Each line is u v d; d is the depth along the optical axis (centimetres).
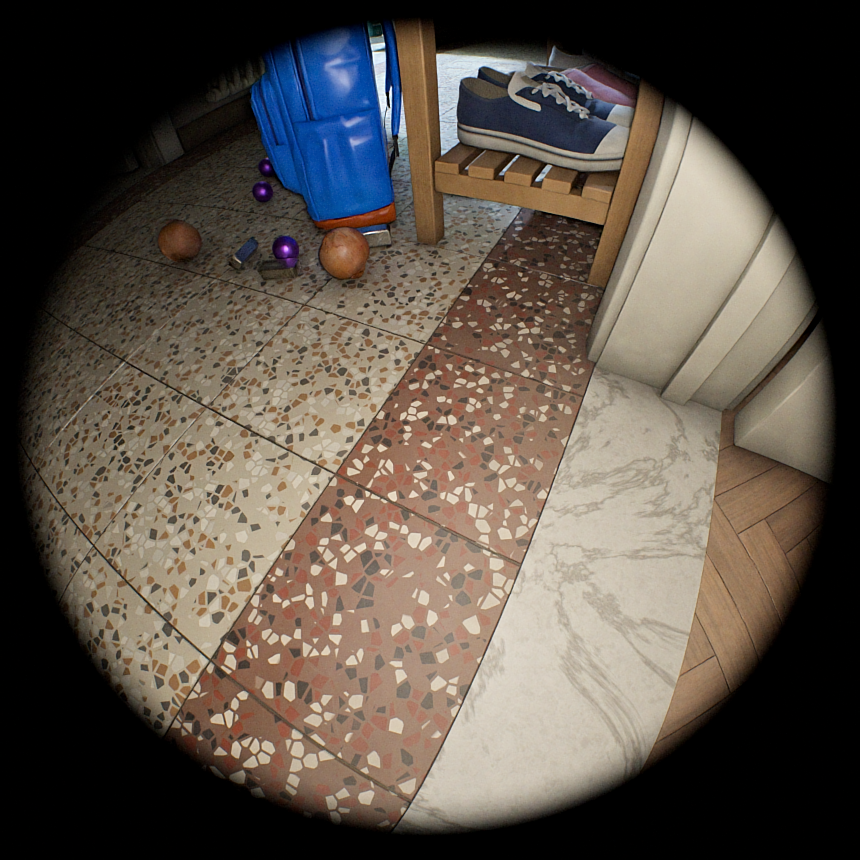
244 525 34.0
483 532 32.2
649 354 36.0
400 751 23.7
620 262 32.4
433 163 46.0
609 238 42.5
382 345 45.4
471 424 38.3
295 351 46.0
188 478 37.2
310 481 36.1
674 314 31.2
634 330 34.7
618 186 37.1
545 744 23.2
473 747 23.6
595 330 39.3
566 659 26.2
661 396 38.0
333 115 45.7
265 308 51.4
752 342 28.9
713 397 35.8
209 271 58.5
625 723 23.3
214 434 40.0
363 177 53.0
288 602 30.0
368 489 35.3
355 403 40.9
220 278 56.9
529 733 23.7
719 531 30.1
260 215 67.9
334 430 39.1
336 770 23.1
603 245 43.6
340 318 48.7
